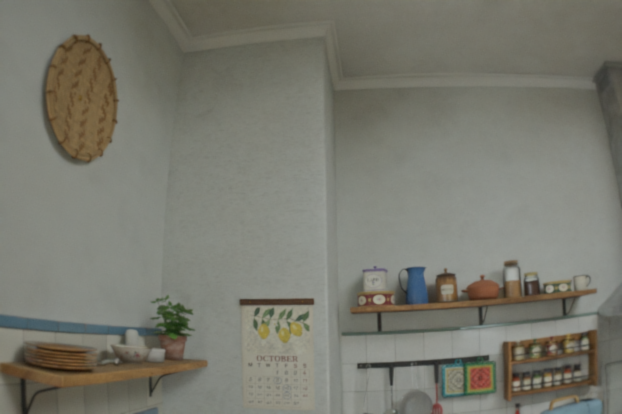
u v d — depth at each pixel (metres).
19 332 0.962
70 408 1.126
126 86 1.639
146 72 1.809
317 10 2.038
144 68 1.788
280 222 1.933
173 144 2.087
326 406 1.716
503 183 2.444
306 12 2.051
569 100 2.531
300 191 1.959
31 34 1.026
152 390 1.669
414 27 2.165
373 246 2.431
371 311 2.140
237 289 1.877
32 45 1.039
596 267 2.258
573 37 2.118
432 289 2.339
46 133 1.145
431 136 2.558
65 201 1.246
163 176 1.996
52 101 1.117
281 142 2.028
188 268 1.922
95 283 1.391
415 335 2.279
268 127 2.054
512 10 1.967
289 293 1.851
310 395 1.730
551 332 2.194
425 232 2.421
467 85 2.611
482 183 2.456
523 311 2.251
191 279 1.908
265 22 2.114
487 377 2.176
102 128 1.441
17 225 1.009
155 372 1.305
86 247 1.354
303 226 1.918
